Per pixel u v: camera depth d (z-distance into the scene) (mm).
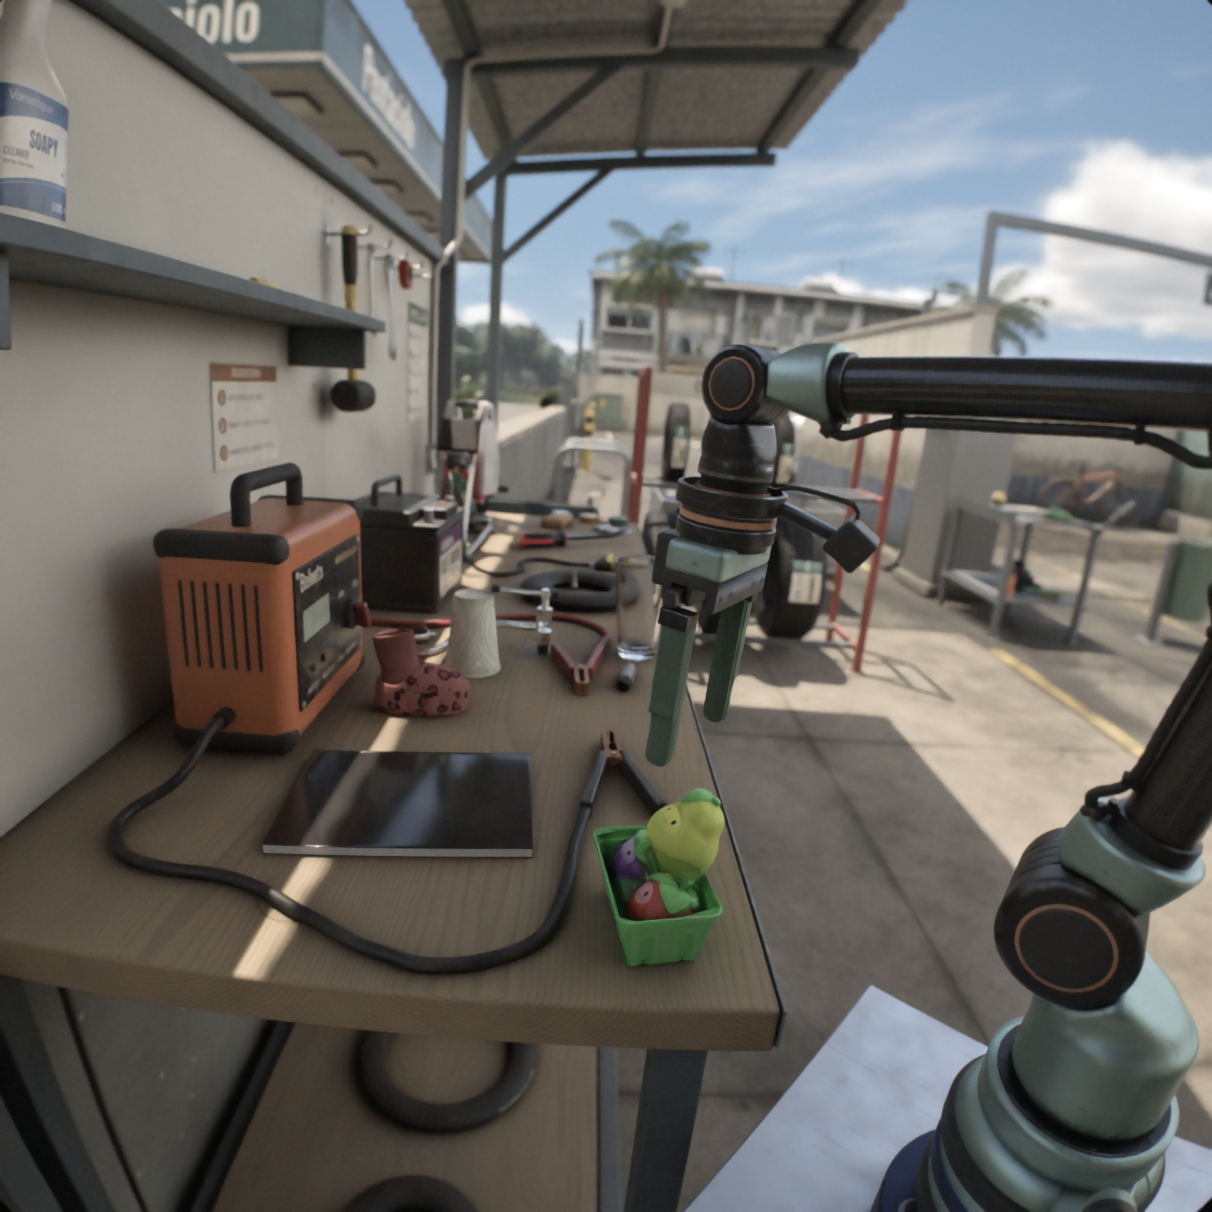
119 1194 737
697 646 3926
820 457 9747
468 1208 896
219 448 918
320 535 784
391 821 640
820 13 1813
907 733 3039
